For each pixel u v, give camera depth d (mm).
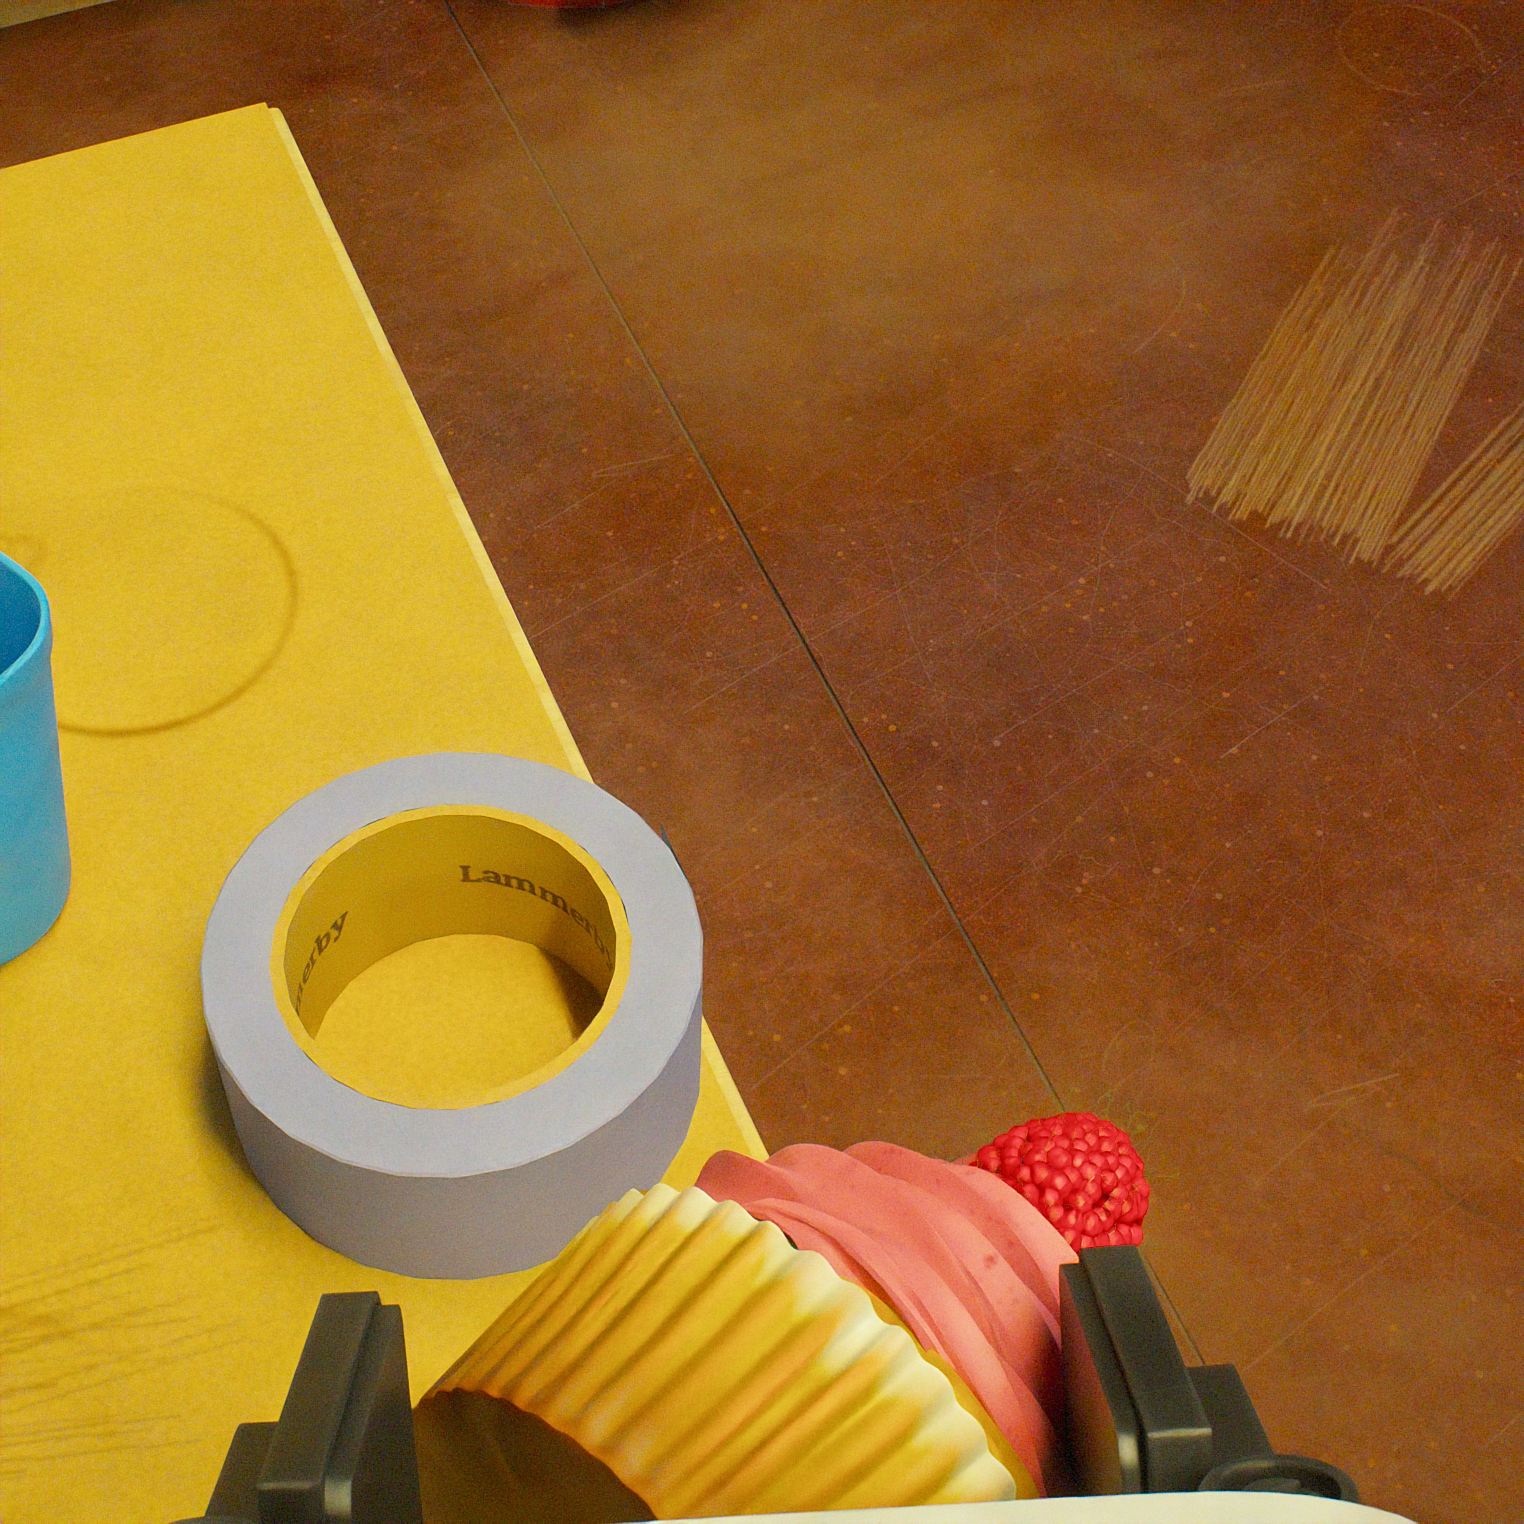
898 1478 220
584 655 1682
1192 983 1516
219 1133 569
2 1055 582
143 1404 528
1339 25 2112
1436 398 1829
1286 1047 1487
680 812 1601
